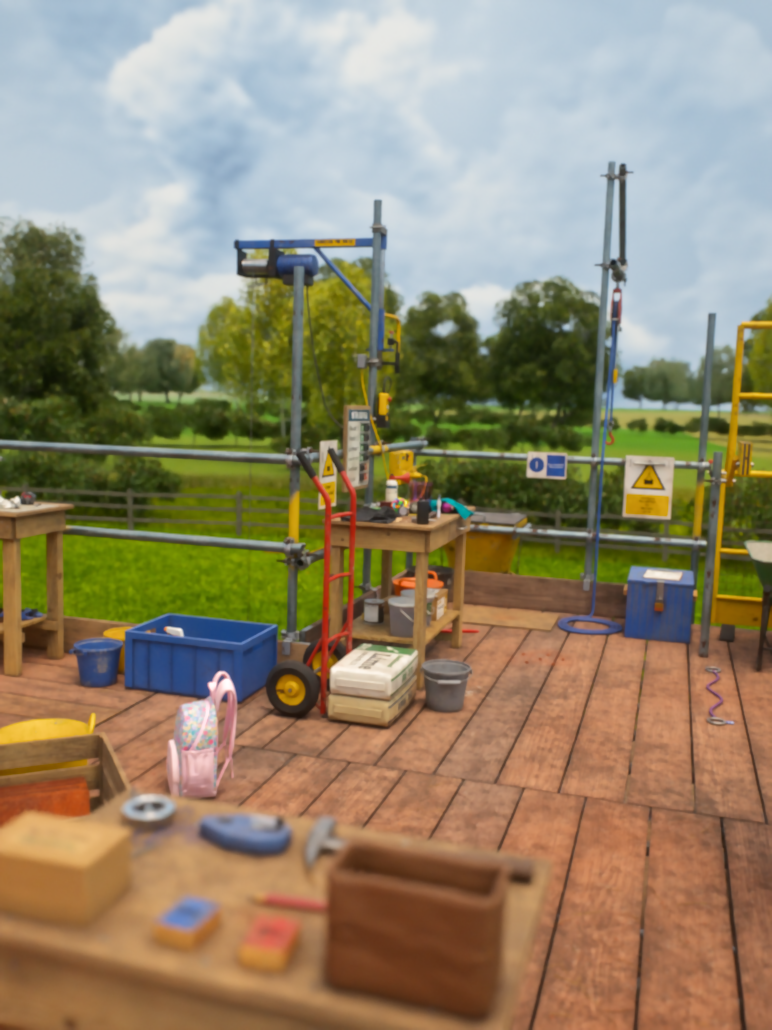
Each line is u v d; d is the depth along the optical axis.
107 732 3.871
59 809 2.846
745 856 2.966
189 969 1.021
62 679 4.566
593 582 6.285
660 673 5.004
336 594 4.651
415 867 1.033
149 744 3.752
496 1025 0.945
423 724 4.092
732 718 4.304
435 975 0.956
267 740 3.839
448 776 3.530
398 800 3.300
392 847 1.038
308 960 1.045
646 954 2.413
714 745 3.947
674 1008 2.198
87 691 4.394
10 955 1.101
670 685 4.791
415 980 0.961
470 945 0.937
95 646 4.608
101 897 1.121
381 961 0.972
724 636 5.779
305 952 1.060
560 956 2.392
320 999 0.977
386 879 1.044
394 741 3.898
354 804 3.255
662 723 4.203
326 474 4.797
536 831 3.092
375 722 4.020
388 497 5.411
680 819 3.219
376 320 5.630
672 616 5.676
